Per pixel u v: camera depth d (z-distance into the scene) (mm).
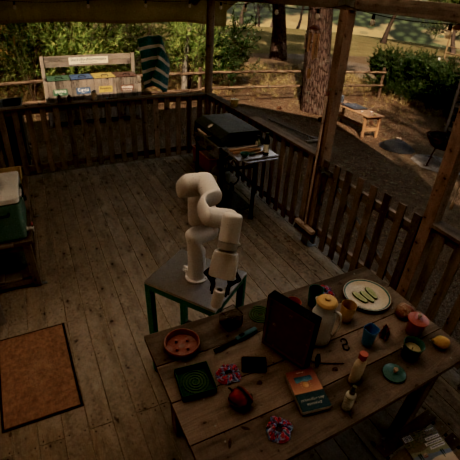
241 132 3555
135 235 3734
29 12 4040
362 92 10956
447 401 2320
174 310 2895
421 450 1580
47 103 4303
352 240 3914
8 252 2755
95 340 2584
